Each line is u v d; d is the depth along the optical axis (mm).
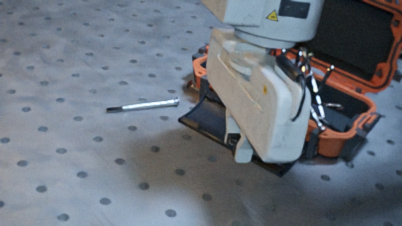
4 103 705
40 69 790
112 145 660
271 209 608
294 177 651
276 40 513
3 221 530
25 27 901
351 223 592
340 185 648
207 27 989
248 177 641
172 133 697
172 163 645
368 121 685
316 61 791
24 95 727
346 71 766
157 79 807
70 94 743
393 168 691
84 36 898
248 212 589
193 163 650
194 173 635
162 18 998
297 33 495
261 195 616
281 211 597
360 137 668
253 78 523
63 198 571
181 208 582
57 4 1002
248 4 471
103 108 725
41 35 882
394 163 701
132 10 1013
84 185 593
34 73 778
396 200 636
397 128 778
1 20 913
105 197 581
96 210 563
